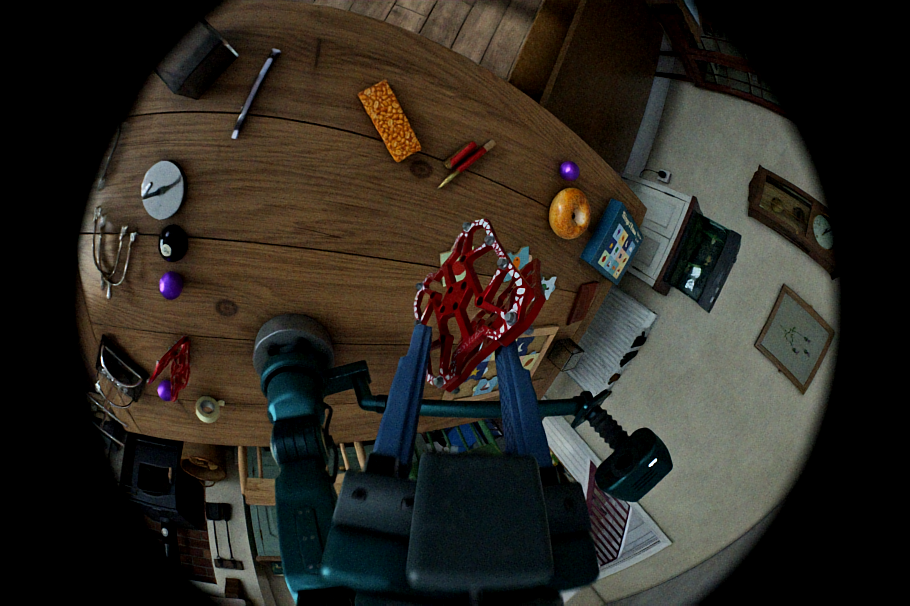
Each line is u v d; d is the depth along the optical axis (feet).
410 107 1.047
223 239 0.944
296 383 1.056
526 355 2.592
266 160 0.875
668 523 3.518
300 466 0.792
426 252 1.531
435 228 1.475
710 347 3.791
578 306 2.597
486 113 1.216
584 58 2.072
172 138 0.543
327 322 1.460
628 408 5.219
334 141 0.986
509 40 2.796
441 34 2.446
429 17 2.218
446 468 0.192
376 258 1.408
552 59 2.759
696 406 3.855
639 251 4.393
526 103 1.263
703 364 3.880
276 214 1.028
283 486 0.671
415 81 0.977
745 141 2.652
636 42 2.078
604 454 5.493
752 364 2.921
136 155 0.439
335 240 1.244
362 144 1.054
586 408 1.090
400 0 1.907
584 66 2.140
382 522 0.194
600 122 2.696
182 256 0.817
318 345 1.330
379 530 0.186
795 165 1.648
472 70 1.041
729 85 2.264
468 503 0.166
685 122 3.858
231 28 0.399
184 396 1.129
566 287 2.374
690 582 1.903
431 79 1.000
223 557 2.064
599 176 1.831
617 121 2.795
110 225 0.469
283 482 0.688
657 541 3.588
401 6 1.978
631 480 0.724
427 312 0.664
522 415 0.377
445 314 0.583
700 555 2.394
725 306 3.564
